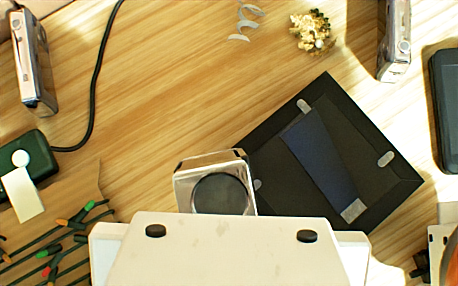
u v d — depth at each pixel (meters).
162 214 0.165
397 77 0.483
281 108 0.459
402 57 0.449
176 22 0.515
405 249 0.469
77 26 0.514
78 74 0.503
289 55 0.508
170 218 0.163
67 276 0.444
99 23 0.515
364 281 0.183
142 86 0.501
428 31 0.516
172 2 0.520
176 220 0.162
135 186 0.480
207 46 0.510
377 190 0.444
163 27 0.514
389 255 0.468
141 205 0.476
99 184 0.480
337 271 0.134
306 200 0.442
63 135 0.490
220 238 0.151
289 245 0.148
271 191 0.444
